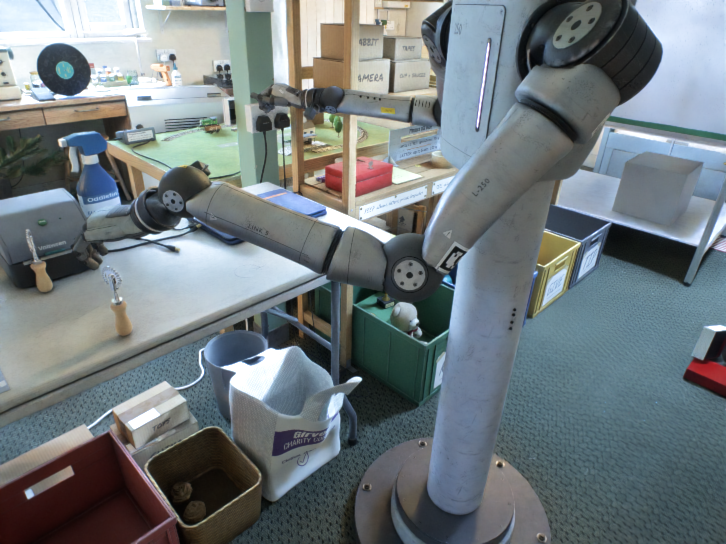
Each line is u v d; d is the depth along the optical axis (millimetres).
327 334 1977
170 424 1514
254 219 649
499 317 958
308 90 1367
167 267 1122
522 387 1890
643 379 1951
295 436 1357
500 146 592
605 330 2246
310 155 2052
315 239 646
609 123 2637
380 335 1806
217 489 1449
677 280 2690
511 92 691
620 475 1541
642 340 2185
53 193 1105
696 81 2295
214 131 2335
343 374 1915
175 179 648
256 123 1567
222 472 1502
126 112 3191
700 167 2836
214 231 1255
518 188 602
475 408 1075
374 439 1643
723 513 1431
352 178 1589
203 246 1223
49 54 2837
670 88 2380
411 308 1801
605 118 578
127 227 700
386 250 647
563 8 602
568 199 3119
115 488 1412
